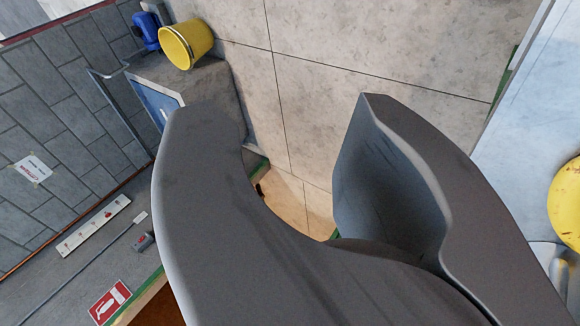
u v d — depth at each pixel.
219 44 1.940
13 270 2.127
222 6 1.681
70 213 2.339
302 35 1.467
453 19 1.017
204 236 0.058
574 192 0.287
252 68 1.895
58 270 2.099
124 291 1.924
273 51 1.671
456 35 1.044
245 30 1.697
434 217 0.073
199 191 0.066
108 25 2.058
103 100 2.221
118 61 2.207
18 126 1.854
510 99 0.289
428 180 0.077
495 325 0.052
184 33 1.757
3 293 2.027
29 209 2.083
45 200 2.148
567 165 0.284
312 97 1.728
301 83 1.706
